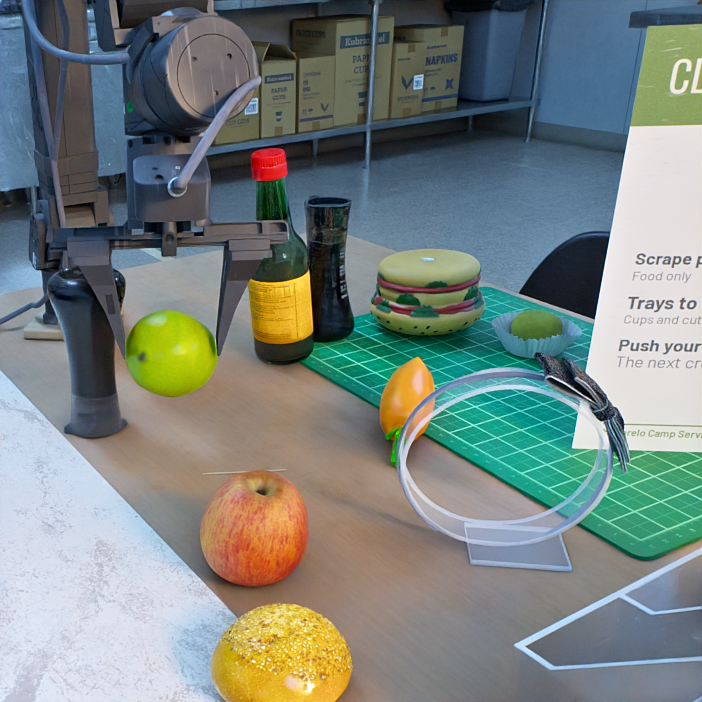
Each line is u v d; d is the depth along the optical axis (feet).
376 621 1.780
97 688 1.647
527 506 2.112
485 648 1.696
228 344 3.086
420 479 2.243
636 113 1.948
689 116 1.934
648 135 1.963
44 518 2.163
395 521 2.086
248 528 1.784
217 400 2.702
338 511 2.135
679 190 2.003
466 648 1.699
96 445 2.490
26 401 2.751
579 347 2.886
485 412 2.523
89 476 2.329
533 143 17.918
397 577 1.901
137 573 1.950
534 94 17.721
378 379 2.752
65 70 2.507
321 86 15.707
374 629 1.760
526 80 18.207
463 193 14.666
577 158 16.513
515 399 2.584
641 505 2.074
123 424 2.575
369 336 3.059
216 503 1.841
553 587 1.845
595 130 17.095
